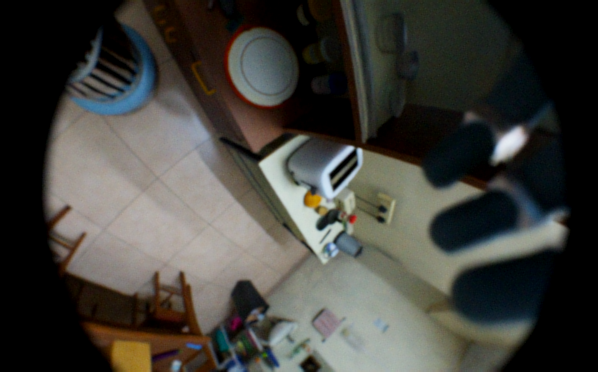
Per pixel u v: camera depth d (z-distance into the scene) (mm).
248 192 1437
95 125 471
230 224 1424
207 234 1282
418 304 1582
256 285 2083
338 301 1977
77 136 415
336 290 2101
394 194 745
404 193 686
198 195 1110
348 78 226
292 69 423
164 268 1057
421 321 1423
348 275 2212
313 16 308
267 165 549
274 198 1084
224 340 1668
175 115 788
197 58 333
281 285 2378
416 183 594
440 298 1513
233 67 318
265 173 557
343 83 473
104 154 555
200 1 199
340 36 178
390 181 712
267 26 326
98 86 248
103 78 244
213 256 1405
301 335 1749
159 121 732
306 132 433
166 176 887
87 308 570
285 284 2380
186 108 818
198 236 1222
